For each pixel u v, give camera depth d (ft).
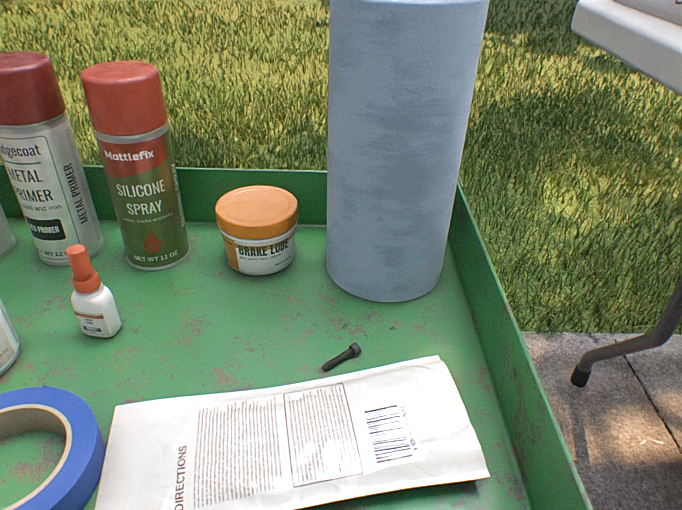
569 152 6.603
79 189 1.653
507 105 8.209
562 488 0.938
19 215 1.961
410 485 1.070
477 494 1.102
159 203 1.600
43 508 0.975
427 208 1.436
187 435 1.176
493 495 1.101
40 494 0.997
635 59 1.858
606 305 4.314
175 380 1.340
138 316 1.537
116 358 1.398
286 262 1.726
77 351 1.416
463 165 6.183
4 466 1.131
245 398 1.271
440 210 1.473
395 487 1.066
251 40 11.649
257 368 1.380
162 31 11.949
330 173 1.502
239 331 1.494
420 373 1.267
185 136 7.042
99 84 1.366
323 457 1.101
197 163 6.379
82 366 1.372
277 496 1.047
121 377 1.344
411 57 1.183
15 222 1.950
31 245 1.828
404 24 1.144
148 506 1.052
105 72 1.416
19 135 1.466
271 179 1.866
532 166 6.343
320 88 8.919
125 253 1.800
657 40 1.740
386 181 1.371
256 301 1.605
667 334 2.645
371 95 1.255
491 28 13.111
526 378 1.121
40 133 1.487
